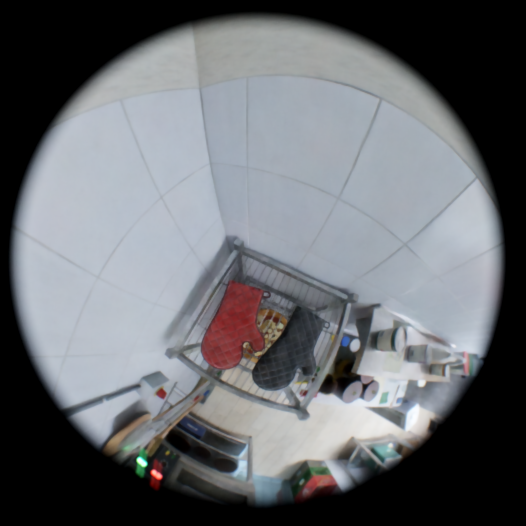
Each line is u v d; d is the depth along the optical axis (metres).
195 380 1.067
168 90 0.063
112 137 0.055
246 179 0.281
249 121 0.153
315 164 0.181
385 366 0.270
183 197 0.260
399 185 0.111
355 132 0.097
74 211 0.055
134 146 0.094
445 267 0.106
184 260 0.368
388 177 0.117
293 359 0.319
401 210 0.137
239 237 0.514
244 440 0.729
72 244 0.064
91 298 0.106
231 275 0.838
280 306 1.000
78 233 0.070
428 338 0.267
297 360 0.317
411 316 0.300
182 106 0.105
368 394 0.433
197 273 0.465
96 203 0.085
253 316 0.386
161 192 0.198
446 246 0.088
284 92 0.088
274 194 0.284
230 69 0.062
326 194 0.220
